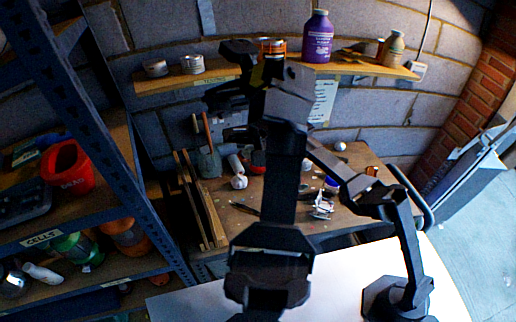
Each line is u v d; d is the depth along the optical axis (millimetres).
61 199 515
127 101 611
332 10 330
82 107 260
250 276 335
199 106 691
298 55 504
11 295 815
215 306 780
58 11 219
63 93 228
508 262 1649
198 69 473
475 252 1696
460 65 456
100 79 504
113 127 576
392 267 775
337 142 909
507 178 1891
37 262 888
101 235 895
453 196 1318
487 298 1590
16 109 502
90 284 845
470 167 872
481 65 392
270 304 335
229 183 919
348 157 928
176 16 349
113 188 437
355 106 758
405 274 765
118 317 1473
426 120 828
